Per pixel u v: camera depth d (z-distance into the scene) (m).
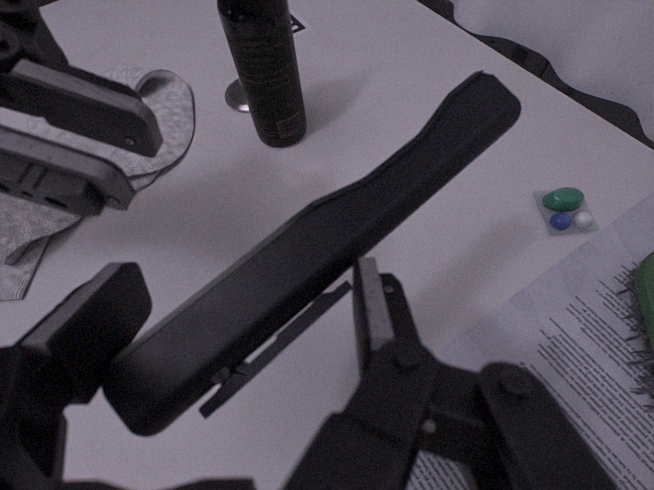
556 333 0.268
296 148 0.378
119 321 0.098
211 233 0.335
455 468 0.233
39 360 0.075
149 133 0.108
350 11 0.492
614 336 0.264
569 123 0.366
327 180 0.355
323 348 0.276
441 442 0.066
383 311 0.080
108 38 0.504
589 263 0.292
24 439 0.072
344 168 0.360
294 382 0.266
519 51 0.521
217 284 0.099
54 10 0.552
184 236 0.336
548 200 0.308
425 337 0.274
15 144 0.090
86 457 0.253
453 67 0.420
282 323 0.101
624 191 0.323
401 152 0.112
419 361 0.064
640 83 0.349
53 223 0.333
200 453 0.248
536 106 0.380
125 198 0.106
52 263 0.332
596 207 0.317
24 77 0.097
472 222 0.319
